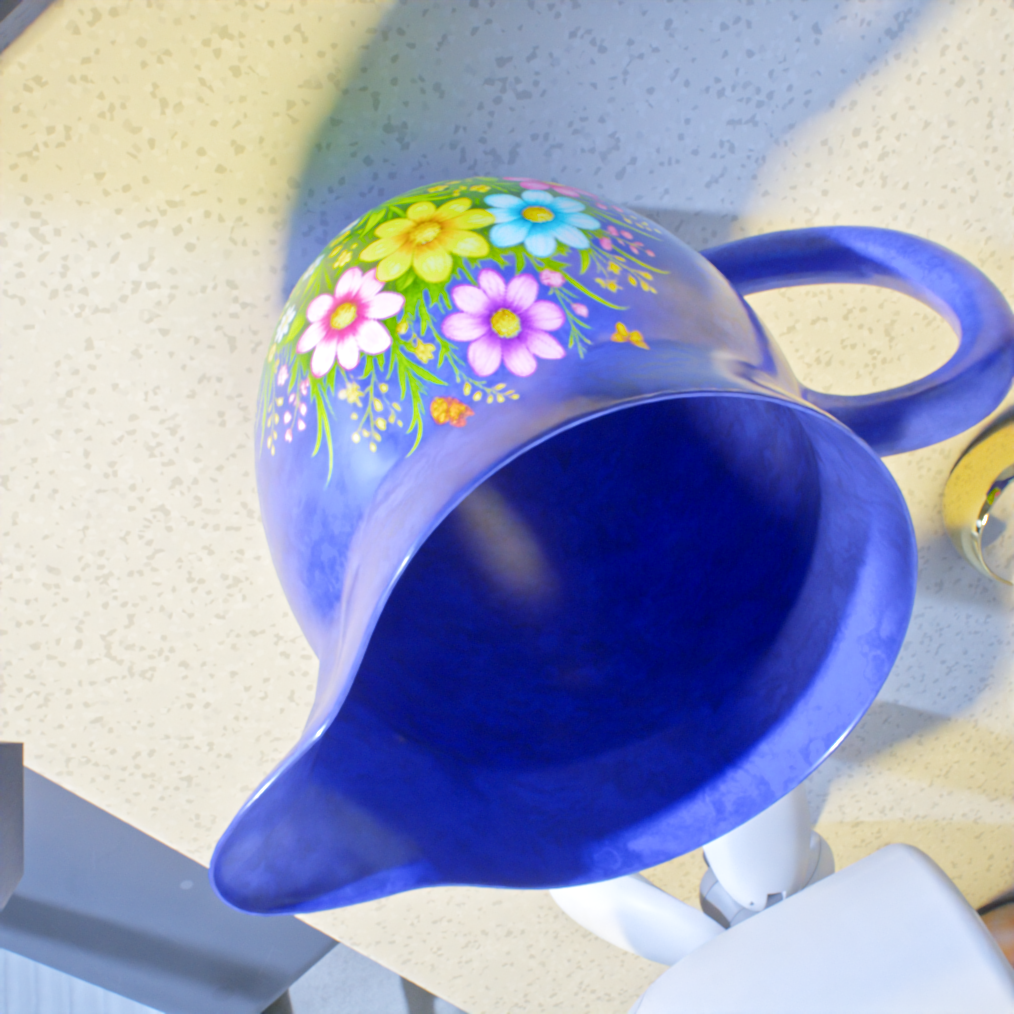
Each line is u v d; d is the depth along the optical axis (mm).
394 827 231
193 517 323
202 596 336
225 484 321
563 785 258
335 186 291
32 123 267
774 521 278
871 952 330
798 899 357
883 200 333
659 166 311
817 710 251
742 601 280
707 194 318
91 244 283
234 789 372
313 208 292
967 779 465
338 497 222
